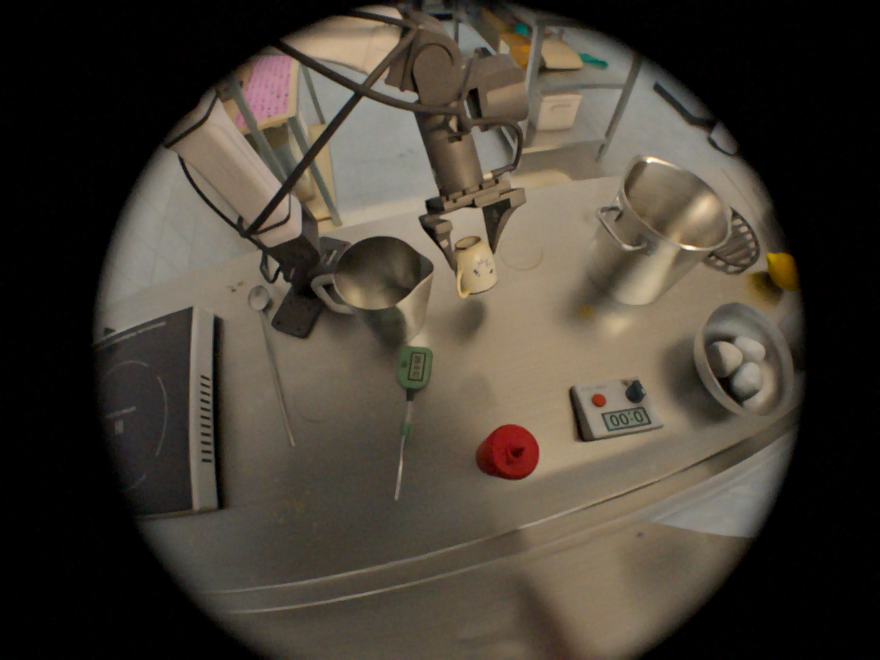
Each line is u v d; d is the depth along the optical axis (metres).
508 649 0.163
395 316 0.407
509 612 0.211
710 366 0.452
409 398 0.459
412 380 0.463
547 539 0.327
